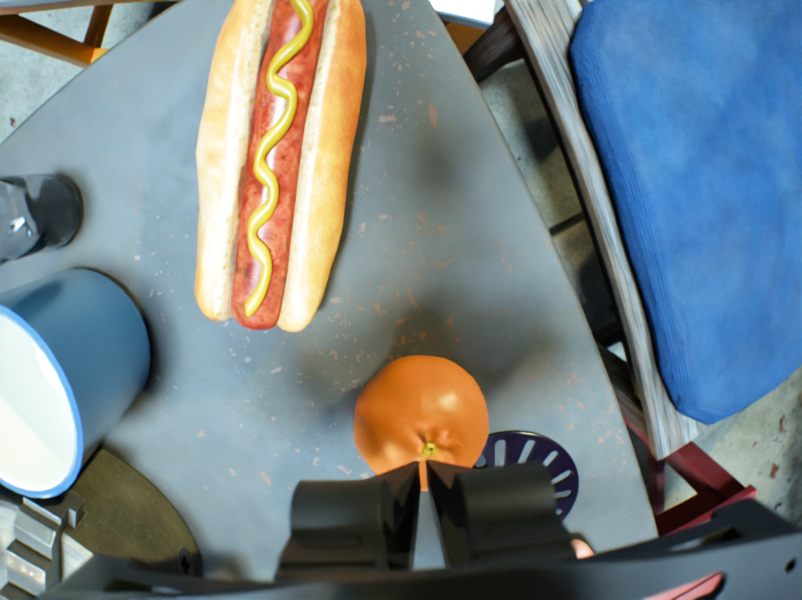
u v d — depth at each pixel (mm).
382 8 230
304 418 267
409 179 248
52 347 160
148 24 220
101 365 190
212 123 195
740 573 62
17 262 237
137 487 254
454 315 263
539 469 108
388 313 260
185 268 247
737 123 345
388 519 113
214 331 254
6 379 208
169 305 250
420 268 257
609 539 304
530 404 276
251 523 278
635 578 63
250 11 183
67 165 230
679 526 524
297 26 185
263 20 190
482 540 94
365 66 213
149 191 238
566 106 383
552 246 260
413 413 217
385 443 220
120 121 229
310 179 201
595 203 401
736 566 62
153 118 231
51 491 167
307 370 262
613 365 603
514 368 271
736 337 382
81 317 191
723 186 356
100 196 235
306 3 180
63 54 474
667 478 985
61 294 192
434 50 236
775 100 344
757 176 357
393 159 245
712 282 369
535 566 63
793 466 1047
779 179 359
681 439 456
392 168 246
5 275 237
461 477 108
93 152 230
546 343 270
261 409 264
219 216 199
